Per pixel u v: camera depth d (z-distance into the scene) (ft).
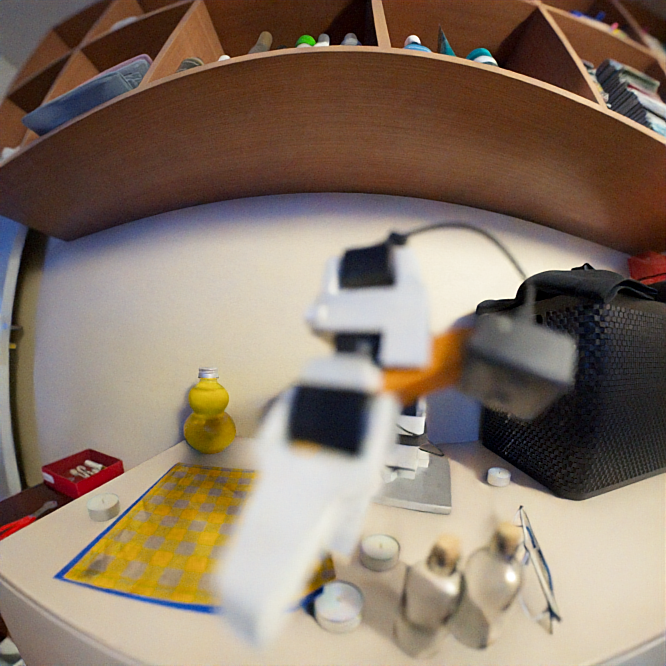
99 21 0.710
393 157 1.214
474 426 1.547
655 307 0.571
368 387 0.262
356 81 0.701
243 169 1.333
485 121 0.790
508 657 0.205
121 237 1.737
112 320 1.702
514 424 1.095
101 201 1.317
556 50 0.583
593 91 0.514
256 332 1.636
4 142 0.866
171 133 0.895
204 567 0.448
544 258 1.566
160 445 1.637
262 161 1.272
